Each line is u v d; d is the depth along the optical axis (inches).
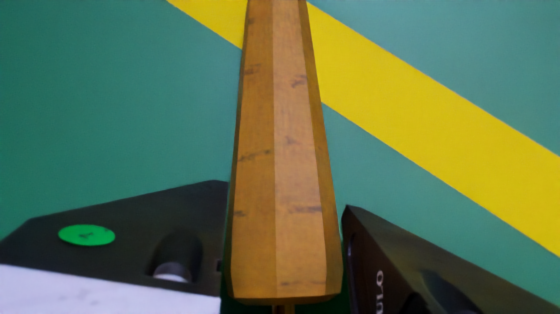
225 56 6.21
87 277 2.36
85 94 6.23
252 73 5.20
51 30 6.44
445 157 5.76
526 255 5.50
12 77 6.35
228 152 5.96
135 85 6.21
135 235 3.00
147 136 6.07
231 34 6.25
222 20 6.30
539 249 5.50
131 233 3.02
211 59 6.21
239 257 4.59
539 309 3.29
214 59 6.21
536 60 5.93
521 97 5.85
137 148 6.05
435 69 5.99
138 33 6.35
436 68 5.99
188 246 3.15
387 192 5.74
